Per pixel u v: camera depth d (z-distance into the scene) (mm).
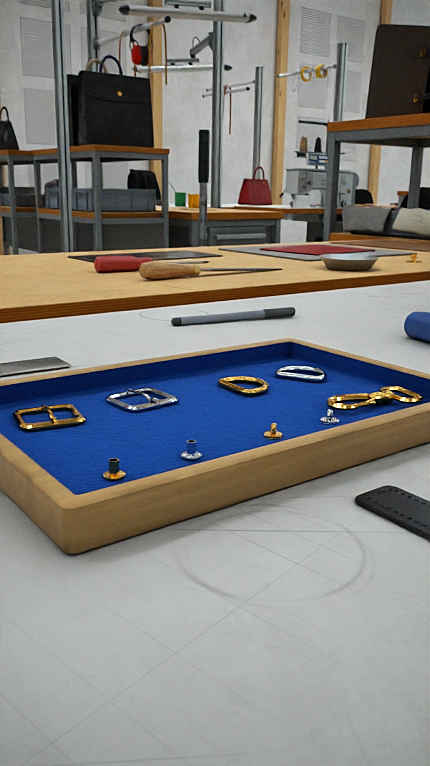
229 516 274
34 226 4885
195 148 7574
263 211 4190
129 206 3674
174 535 259
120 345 568
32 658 190
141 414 374
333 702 176
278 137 8104
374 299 835
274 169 8226
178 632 202
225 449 326
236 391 415
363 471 321
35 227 4873
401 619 210
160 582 228
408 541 257
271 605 216
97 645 196
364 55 8744
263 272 1089
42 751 159
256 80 6162
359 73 8763
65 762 156
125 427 354
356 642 199
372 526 268
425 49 1995
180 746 161
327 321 689
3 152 4029
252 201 5573
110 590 223
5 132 4536
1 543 251
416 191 2353
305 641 199
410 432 345
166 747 161
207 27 7325
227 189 7953
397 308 773
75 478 291
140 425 357
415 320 600
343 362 465
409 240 1910
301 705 174
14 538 254
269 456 289
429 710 173
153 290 877
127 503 250
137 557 243
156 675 184
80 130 3517
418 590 226
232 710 172
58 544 246
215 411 382
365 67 8801
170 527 265
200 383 436
